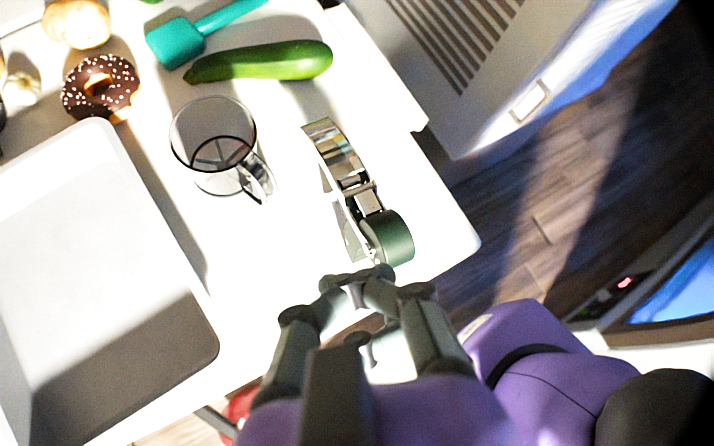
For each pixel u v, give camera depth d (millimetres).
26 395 356
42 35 524
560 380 326
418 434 90
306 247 443
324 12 563
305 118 498
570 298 1327
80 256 421
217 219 448
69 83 449
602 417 257
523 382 354
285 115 498
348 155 395
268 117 496
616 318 967
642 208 1466
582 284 1346
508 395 363
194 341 400
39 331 392
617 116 1611
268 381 134
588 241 1403
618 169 1518
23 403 346
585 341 996
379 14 812
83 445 312
